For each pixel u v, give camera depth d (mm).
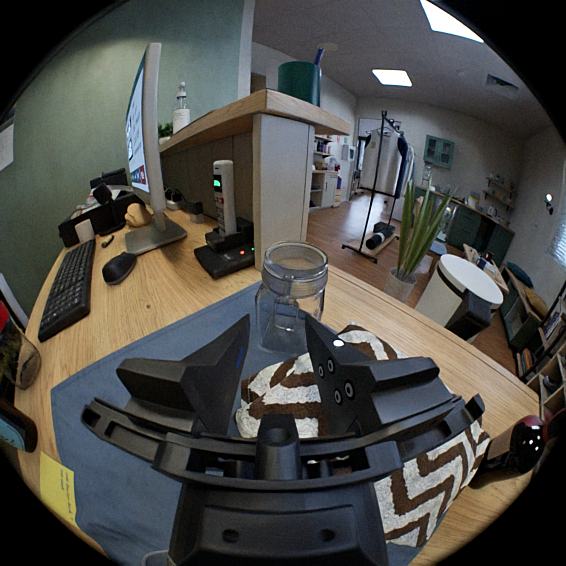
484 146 1512
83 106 326
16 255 347
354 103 3032
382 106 2687
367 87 2263
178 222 561
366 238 2281
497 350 837
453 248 2612
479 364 155
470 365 159
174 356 186
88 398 117
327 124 241
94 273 315
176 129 457
